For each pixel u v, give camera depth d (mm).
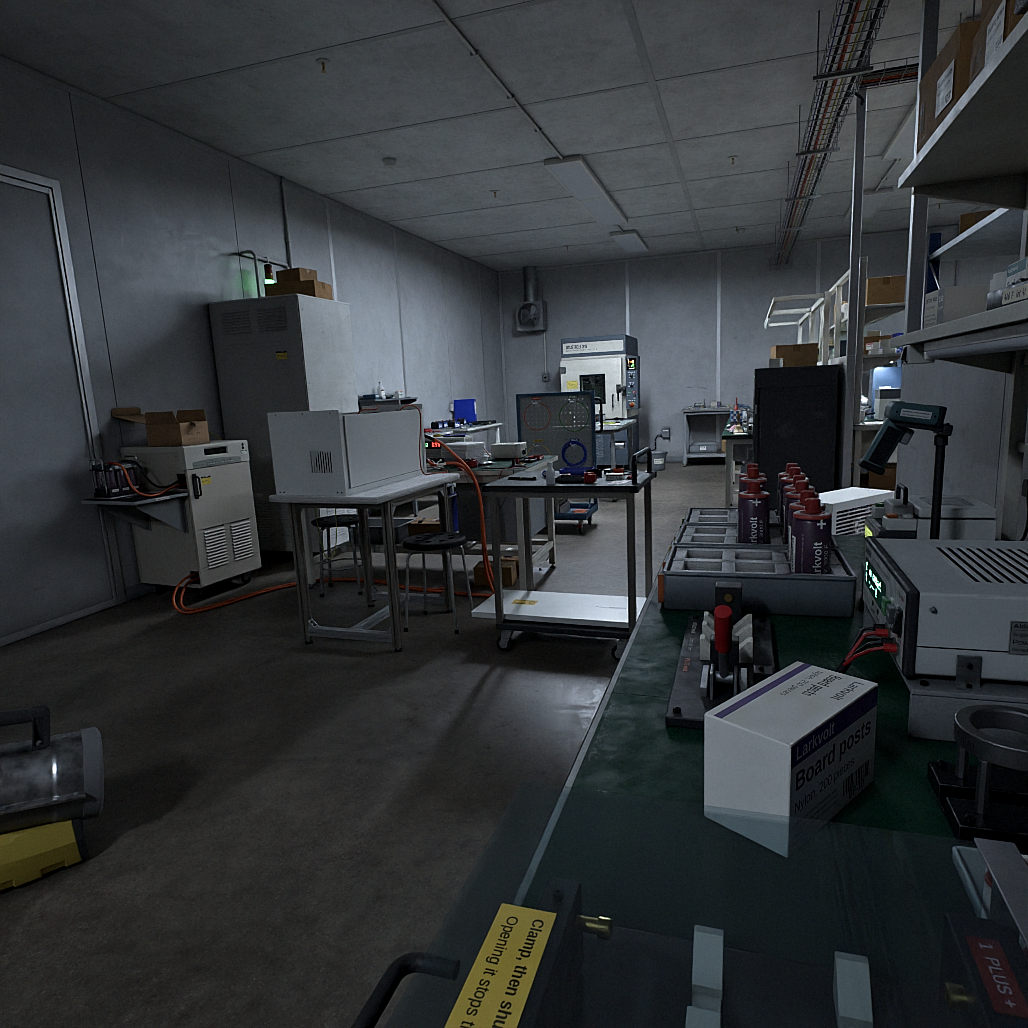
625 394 9394
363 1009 351
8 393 3626
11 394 3640
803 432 4599
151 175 4478
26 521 3725
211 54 3659
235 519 4424
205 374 4949
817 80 3568
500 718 2549
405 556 5187
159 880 1764
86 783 1797
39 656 3430
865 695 627
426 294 8359
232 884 1737
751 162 5921
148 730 2588
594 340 9382
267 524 5144
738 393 10032
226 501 4353
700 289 9921
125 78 3879
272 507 5102
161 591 4531
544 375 10801
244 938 1560
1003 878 366
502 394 11033
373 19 3395
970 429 1963
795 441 4625
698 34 3694
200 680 3034
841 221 8368
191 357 4822
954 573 789
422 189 6246
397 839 1882
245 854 1850
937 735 729
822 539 1125
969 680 726
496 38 3634
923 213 2664
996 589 725
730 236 8933
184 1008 1386
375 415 3293
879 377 5007
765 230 8672
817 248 9371
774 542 1365
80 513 4029
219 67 3804
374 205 6693
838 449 4686
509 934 346
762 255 9594
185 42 3526
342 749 2379
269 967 1477
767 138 5347
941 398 2255
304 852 1847
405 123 4712
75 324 3971
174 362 4678
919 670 741
